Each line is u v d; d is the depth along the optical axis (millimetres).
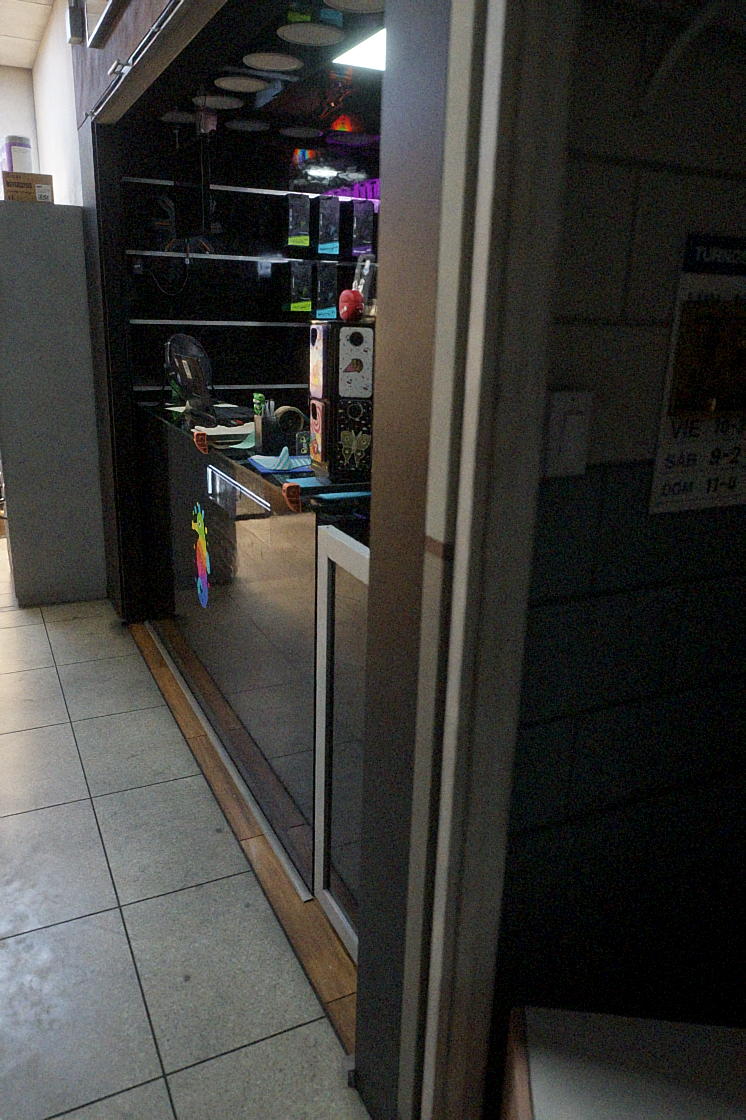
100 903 1988
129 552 3620
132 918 1942
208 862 2145
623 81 1024
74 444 3779
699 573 1333
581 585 1227
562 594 1215
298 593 1896
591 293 1089
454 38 903
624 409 1169
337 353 1789
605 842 1415
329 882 1890
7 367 3571
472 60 879
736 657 1433
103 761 2601
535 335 941
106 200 3200
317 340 1822
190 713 2921
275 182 3682
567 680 1267
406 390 1083
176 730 2803
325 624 1721
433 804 1147
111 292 3299
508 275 891
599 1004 1537
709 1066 1129
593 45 992
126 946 1858
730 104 1105
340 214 3850
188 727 2824
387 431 1145
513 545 1011
